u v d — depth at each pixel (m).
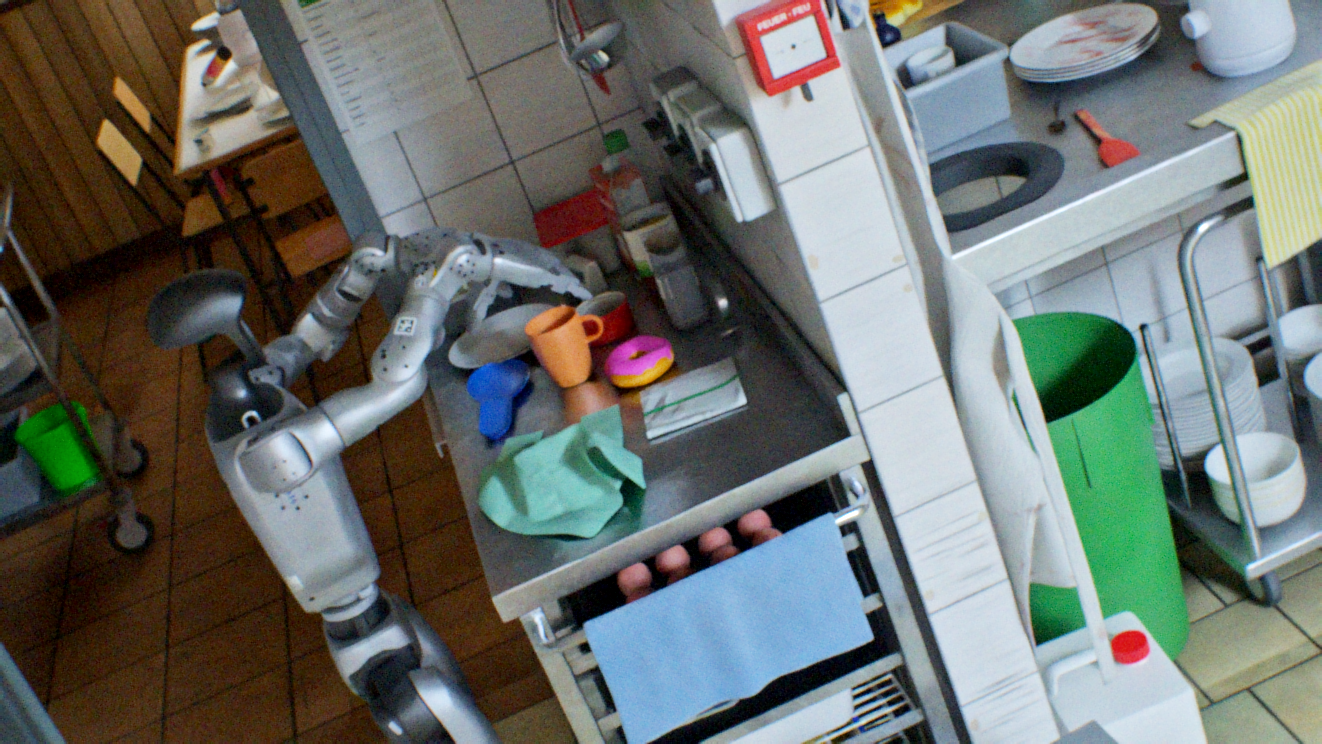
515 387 2.658
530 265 2.387
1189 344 3.221
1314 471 3.072
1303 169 2.578
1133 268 3.387
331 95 2.900
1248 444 3.038
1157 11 3.103
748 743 2.421
